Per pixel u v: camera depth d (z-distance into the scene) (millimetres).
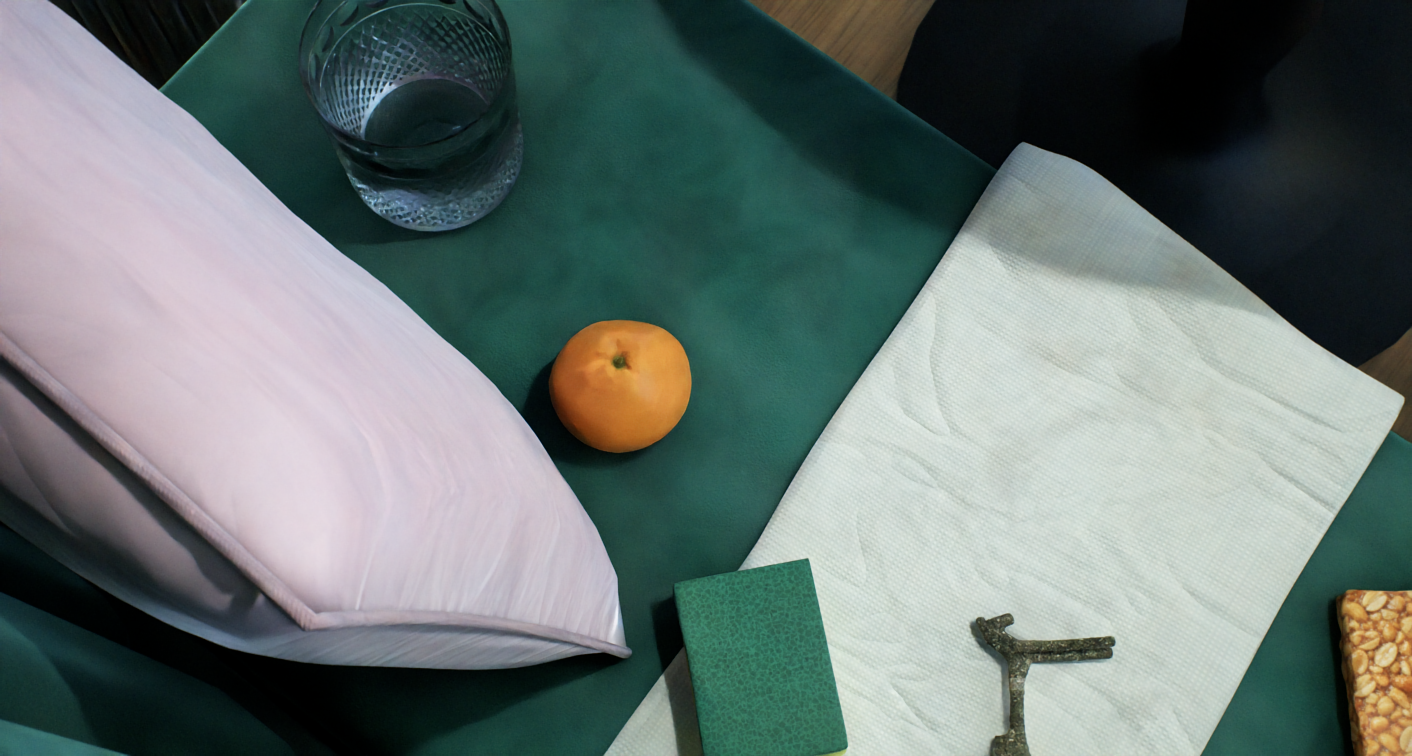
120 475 477
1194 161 1344
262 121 908
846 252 887
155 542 477
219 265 530
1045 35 1409
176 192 561
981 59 1411
